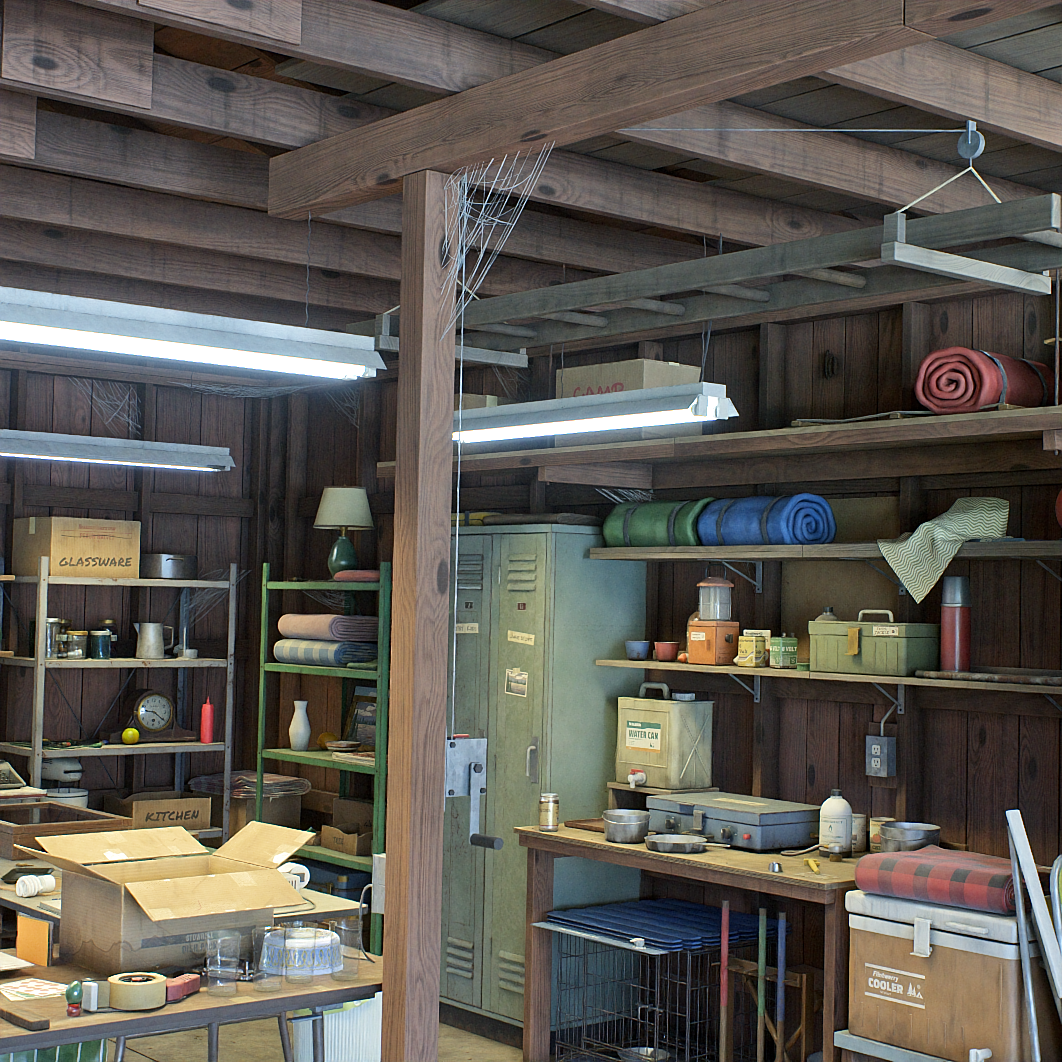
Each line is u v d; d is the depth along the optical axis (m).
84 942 3.824
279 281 6.179
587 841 5.615
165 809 7.678
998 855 5.289
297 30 3.367
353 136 3.922
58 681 7.895
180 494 8.249
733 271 4.029
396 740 3.692
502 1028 6.213
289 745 8.293
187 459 7.223
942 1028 4.551
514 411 5.519
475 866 6.350
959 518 5.089
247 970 3.734
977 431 4.629
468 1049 6.113
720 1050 5.416
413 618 3.664
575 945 5.831
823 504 5.592
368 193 3.941
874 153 4.469
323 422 8.288
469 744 3.746
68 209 5.029
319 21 3.412
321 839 7.328
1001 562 5.327
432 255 3.705
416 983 3.644
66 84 3.717
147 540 8.086
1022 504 5.280
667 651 6.059
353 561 7.501
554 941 6.082
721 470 6.073
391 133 3.807
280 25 3.343
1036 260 3.825
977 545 4.890
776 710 5.979
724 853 5.392
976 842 5.352
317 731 8.209
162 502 8.188
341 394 8.182
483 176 4.439
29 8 3.667
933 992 4.578
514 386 7.189
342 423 8.165
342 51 3.445
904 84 3.586
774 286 4.400
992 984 4.438
